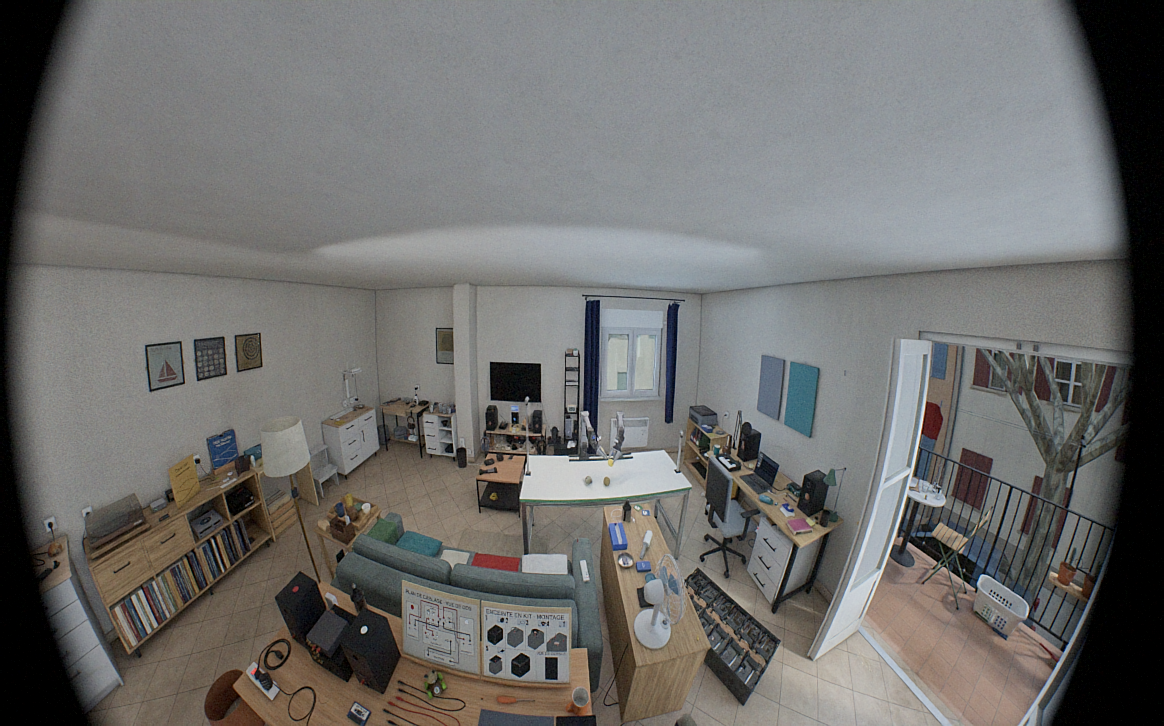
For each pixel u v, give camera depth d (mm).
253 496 1356
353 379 3551
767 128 413
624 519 1877
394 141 503
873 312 1216
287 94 249
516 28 291
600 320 4319
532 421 4396
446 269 2505
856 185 448
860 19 130
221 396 1230
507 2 248
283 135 329
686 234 1259
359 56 259
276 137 322
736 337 3287
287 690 366
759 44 247
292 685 395
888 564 1158
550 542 2572
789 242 1064
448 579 1237
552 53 341
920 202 345
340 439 2778
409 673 697
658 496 2170
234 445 1297
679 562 2197
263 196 499
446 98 413
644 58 337
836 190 515
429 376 4296
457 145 577
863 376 1305
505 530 2690
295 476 2152
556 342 4322
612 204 986
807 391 1923
